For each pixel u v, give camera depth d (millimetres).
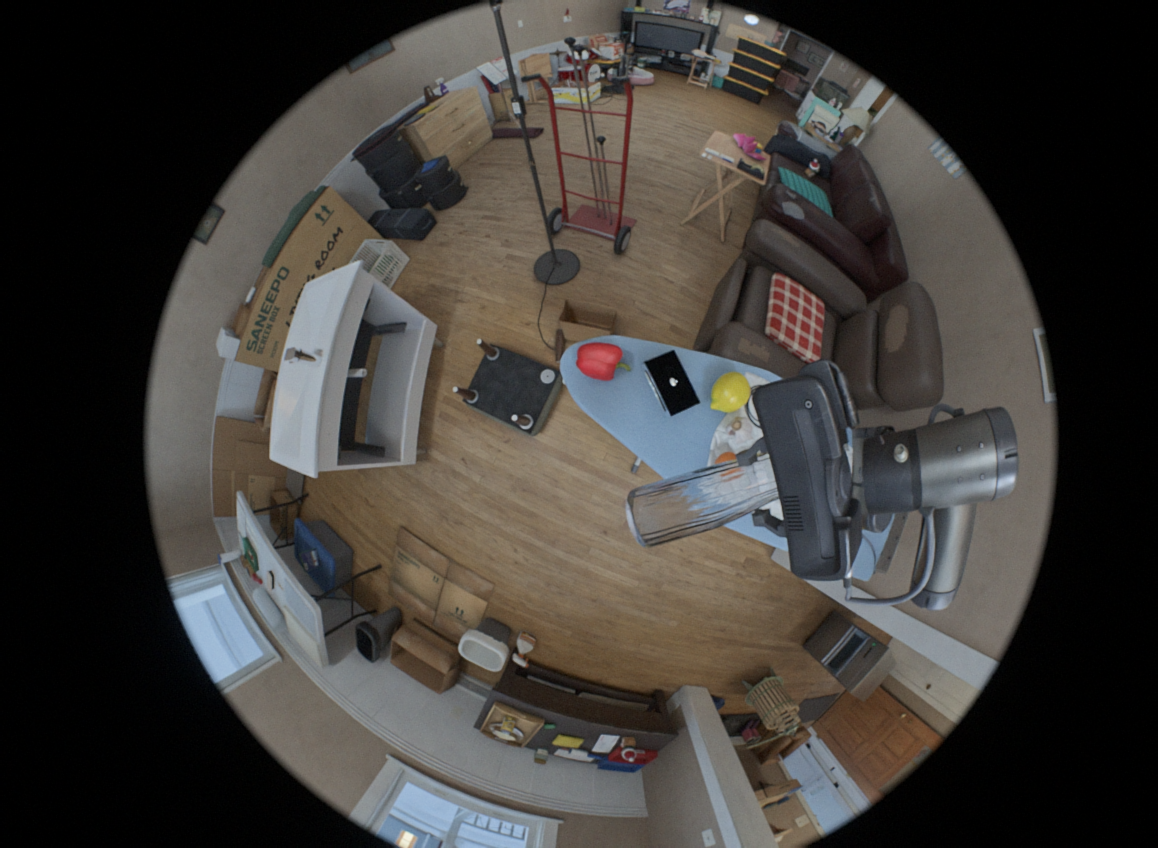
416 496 1441
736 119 1556
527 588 1429
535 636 1421
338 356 671
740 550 1436
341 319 639
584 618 1425
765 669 1409
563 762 959
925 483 94
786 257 901
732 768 613
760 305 1000
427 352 1266
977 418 58
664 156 1512
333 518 1433
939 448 85
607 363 512
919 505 101
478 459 1447
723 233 1402
